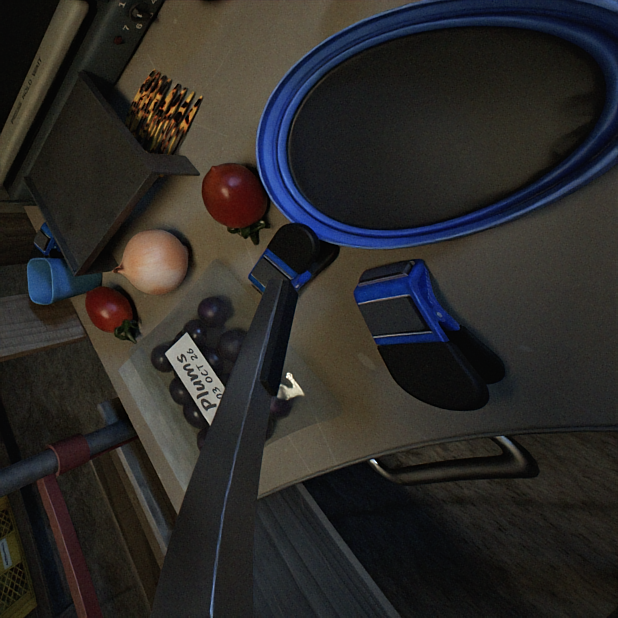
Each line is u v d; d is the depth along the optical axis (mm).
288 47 451
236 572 91
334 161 415
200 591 87
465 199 356
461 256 361
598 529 1016
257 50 476
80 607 527
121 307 599
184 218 553
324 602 685
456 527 1118
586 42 327
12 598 2125
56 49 580
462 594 1140
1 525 2273
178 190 560
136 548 1033
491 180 349
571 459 1010
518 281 347
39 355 2384
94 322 612
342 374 420
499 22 346
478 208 353
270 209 467
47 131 668
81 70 605
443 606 1165
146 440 614
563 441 1010
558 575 1055
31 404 2457
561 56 337
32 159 702
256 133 442
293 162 446
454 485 1105
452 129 360
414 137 373
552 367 344
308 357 442
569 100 334
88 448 616
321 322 431
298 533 729
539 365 346
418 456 1133
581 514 1020
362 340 407
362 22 375
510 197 338
